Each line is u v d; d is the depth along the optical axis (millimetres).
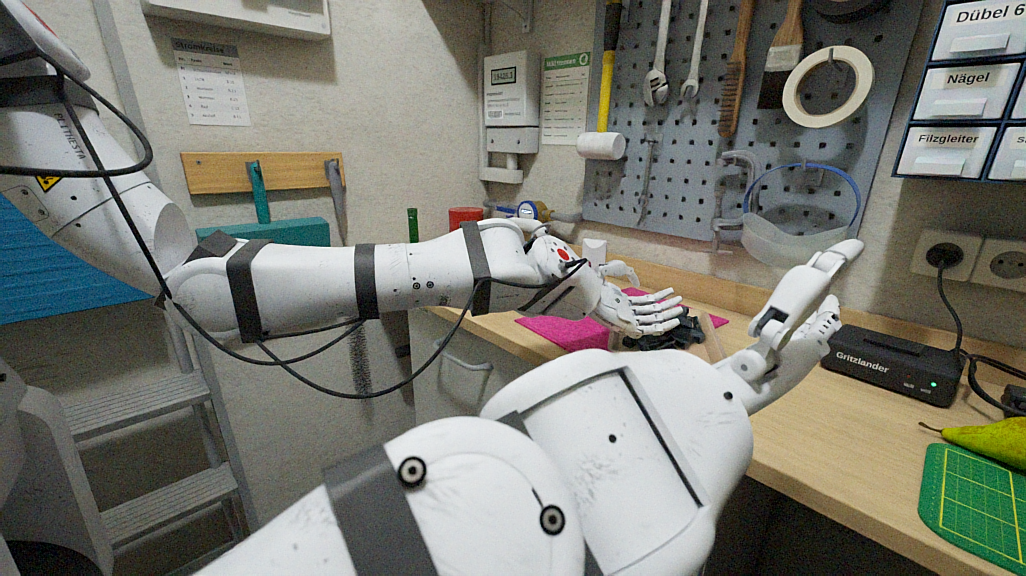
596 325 796
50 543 332
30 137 346
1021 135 479
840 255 242
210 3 752
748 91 779
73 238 376
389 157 1128
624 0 904
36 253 668
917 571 771
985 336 643
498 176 1279
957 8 492
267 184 931
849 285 750
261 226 911
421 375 1083
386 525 127
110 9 658
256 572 121
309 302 454
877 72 650
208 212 889
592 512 165
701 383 217
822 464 468
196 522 1028
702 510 179
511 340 742
